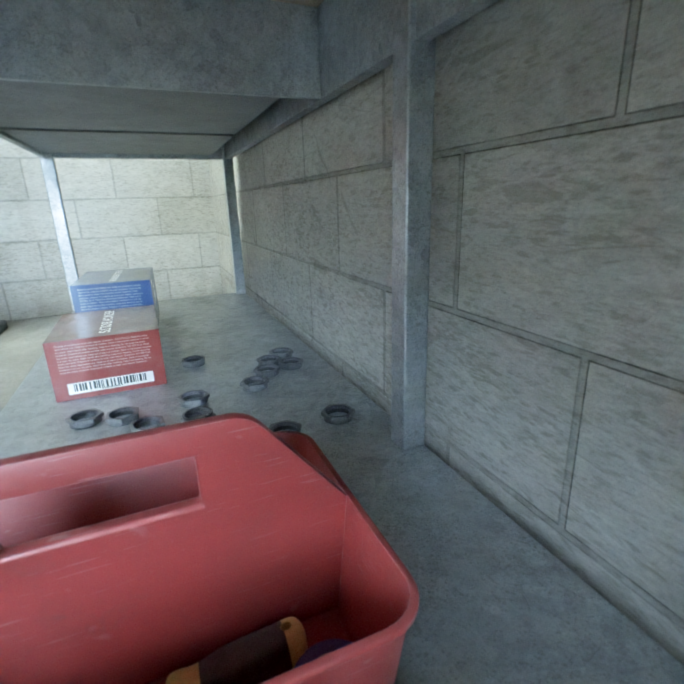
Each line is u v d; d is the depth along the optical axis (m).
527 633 0.372
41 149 1.370
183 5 0.652
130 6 0.628
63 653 0.304
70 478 0.276
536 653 0.355
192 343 1.192
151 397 0.859
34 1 0.586
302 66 0.738
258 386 0.869
